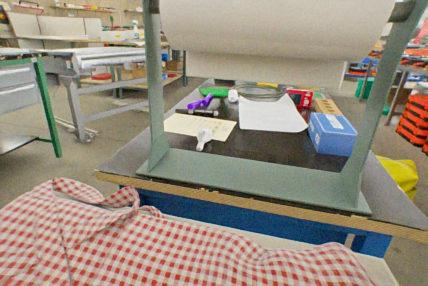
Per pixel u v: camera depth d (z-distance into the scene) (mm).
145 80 2815
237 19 346
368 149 401
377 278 309
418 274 1248
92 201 399
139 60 2617
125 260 286
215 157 561
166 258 285
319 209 422
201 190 463
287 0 322
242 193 453
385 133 2889
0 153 1776
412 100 2696
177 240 308
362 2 304
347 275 239
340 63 441
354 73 5636
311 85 467
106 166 519
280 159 575
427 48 5026
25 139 1992
